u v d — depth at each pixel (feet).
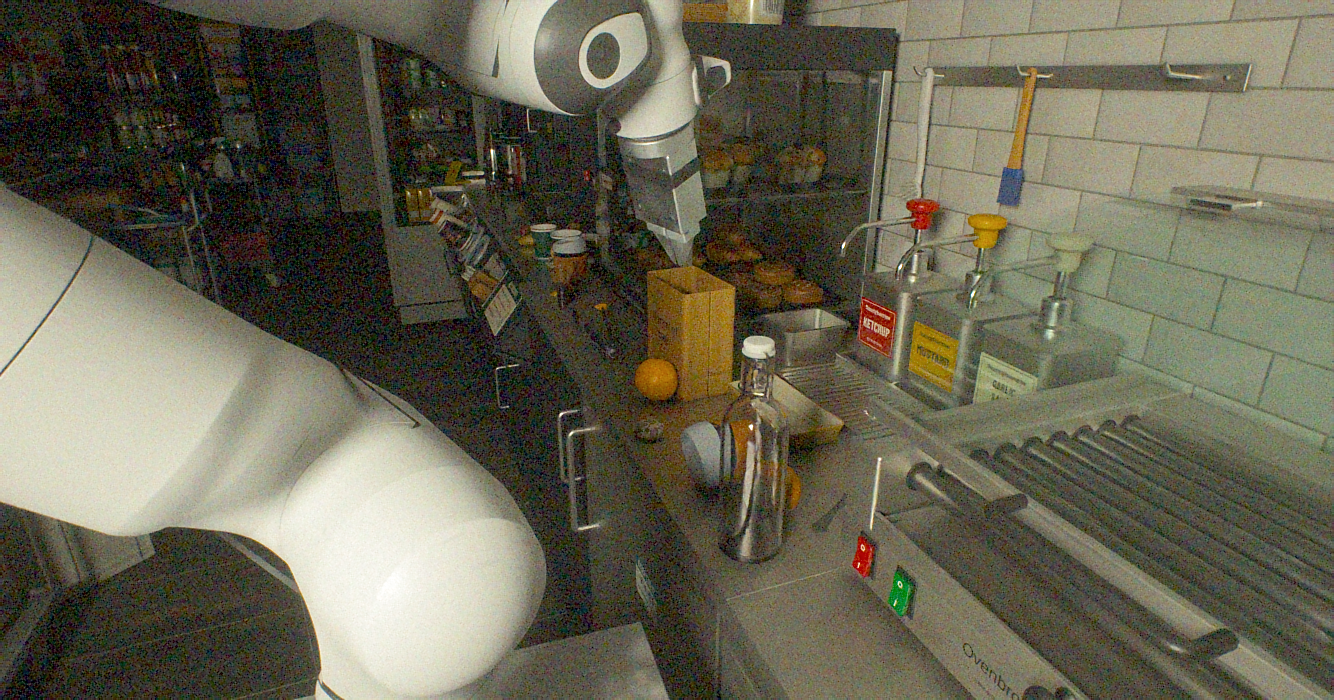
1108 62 3.308
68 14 20.722
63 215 9.767
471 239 8.980
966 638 1.999
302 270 18.475
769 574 2.582
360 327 14.346
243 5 1.158
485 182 11.871
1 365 0.812
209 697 5.843
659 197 2.268
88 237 0.947
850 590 2.502
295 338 13.743
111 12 20.892
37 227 0.878
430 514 1.083
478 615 1.058
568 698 2.280
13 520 6.439
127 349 0.906
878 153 4.643
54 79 12.791
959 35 4.149
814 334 4.356
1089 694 1.730
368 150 24.776
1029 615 1.983
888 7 4.677
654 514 3.323
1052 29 3.568
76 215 9.902
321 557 1.098
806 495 3.067
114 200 10.712
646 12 1.777
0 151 8.749
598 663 2.415
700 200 2.318
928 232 4.591
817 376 4.158
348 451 1.240
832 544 2.747
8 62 8.467
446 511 1.092
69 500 0.920
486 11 1.716
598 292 5.910
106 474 0.913
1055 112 3.604
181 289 1.032
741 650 2.512
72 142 13.266
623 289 5.607
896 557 2.265
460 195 11.601
